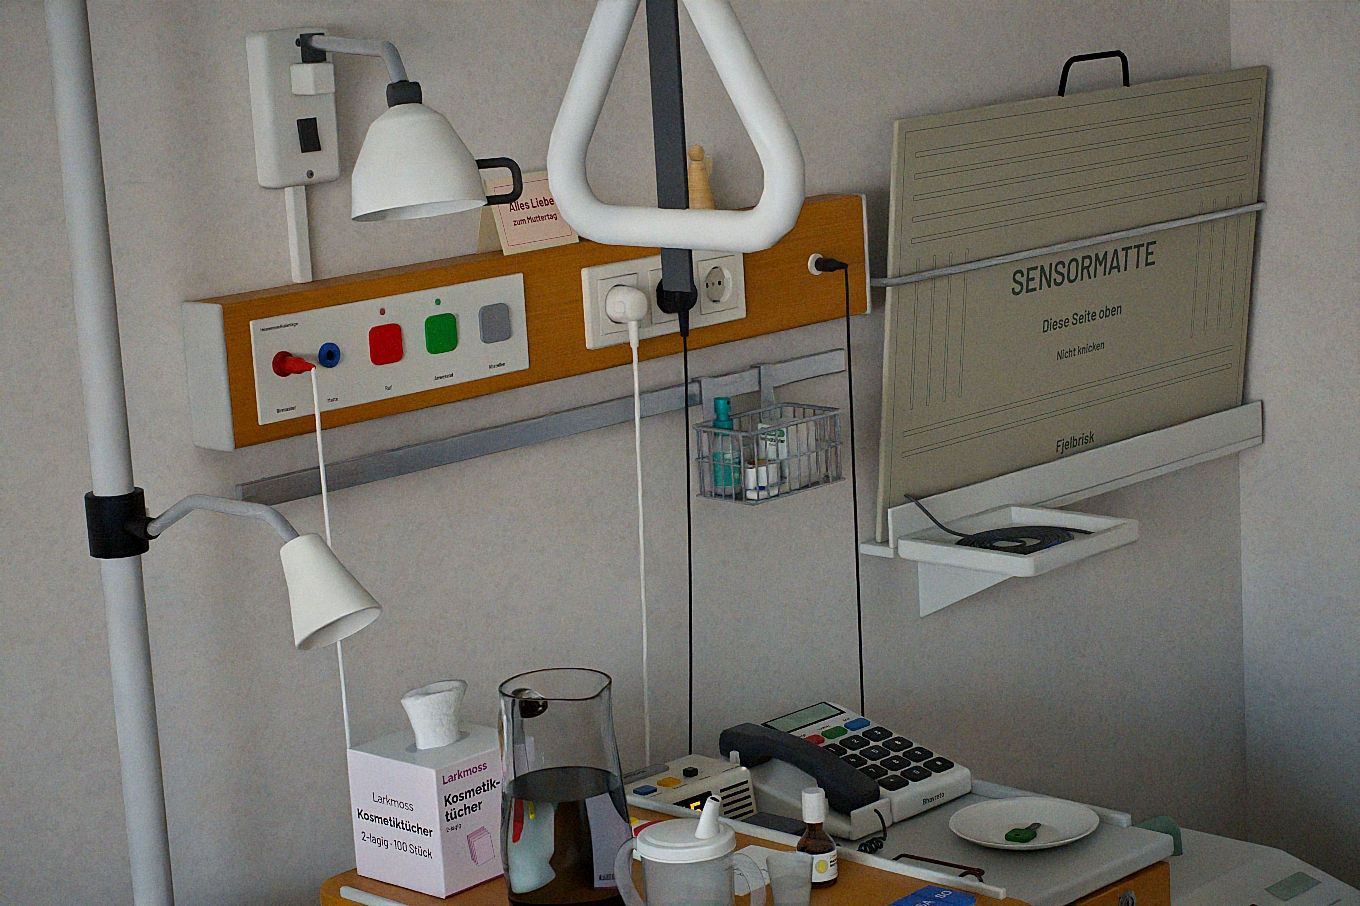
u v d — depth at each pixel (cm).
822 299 304.1
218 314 247.8
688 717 303.3
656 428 295.7
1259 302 367.5
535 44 278.7
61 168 224.4
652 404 290.1
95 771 249.8
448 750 249.3
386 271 264.7
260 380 251.4
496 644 282.4
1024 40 333.4
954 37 324.3
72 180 223.9
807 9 306.2
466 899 246.1
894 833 282.7
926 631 330.7
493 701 282.9
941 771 290.6
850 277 307.0
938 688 333.3
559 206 185.1
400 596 272.9
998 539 318.5
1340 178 355.9
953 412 324.7
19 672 243.2
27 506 242.3
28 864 245.7
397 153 223.0
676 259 179.8
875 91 315.4
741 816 283.2
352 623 215.1
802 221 300.6
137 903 235.8
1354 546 364.0
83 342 226.5
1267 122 361.9
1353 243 356.2
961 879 240.9
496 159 229.6
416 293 263.2
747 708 309.8
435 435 274.2
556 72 281.0
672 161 178.5
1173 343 354.2
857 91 313.2
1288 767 377.3
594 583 291.4
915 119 309.2
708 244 176.4
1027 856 273.8
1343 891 326.9
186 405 253.0
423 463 268.9
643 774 283.1
